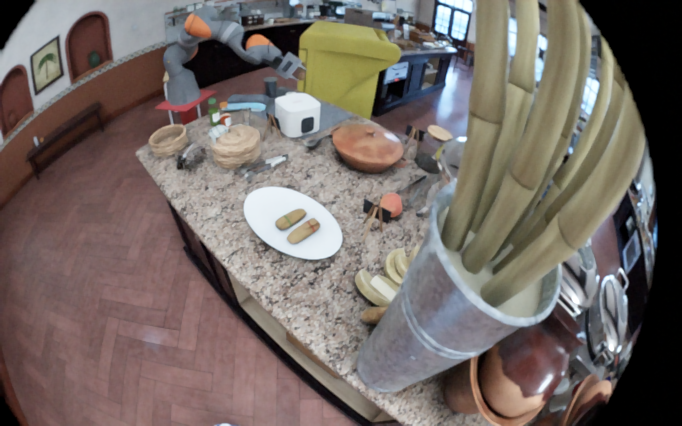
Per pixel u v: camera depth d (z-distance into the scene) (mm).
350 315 742
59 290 1568
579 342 224
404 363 383
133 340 1450
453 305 246
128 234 2024
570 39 60
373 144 1093
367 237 925
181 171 1124
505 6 99
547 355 268
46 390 926
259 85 4050
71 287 1614
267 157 1194
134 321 1542
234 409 1258
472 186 222
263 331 1485
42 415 709
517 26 144
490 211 216
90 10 1884
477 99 170
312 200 1003
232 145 1075
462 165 222
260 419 1231
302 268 839
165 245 1979
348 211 999
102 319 1501
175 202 1004
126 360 1345
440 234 300
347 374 631
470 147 202
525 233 270
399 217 991
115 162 2704
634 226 1558
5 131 1726
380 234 935
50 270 1672
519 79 175
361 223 965
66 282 1633
